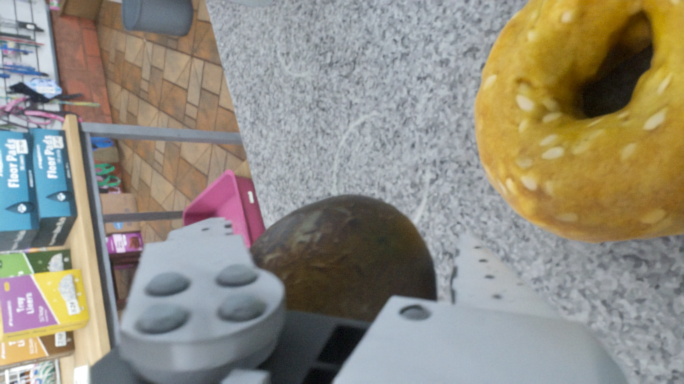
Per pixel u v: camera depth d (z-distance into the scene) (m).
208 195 1.795
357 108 0.307
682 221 0.145
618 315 0.194
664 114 0.142
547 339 0.062
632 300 0.190
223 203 1.880
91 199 1.200
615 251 0.195
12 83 3.144
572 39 0.169
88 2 3.586
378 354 0.059
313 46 0.339
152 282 0.068
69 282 1.133
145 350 0.057
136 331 0.058
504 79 0.181
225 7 0.434
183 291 0.068
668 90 0.144
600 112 0.198
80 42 3.625
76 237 1.191
